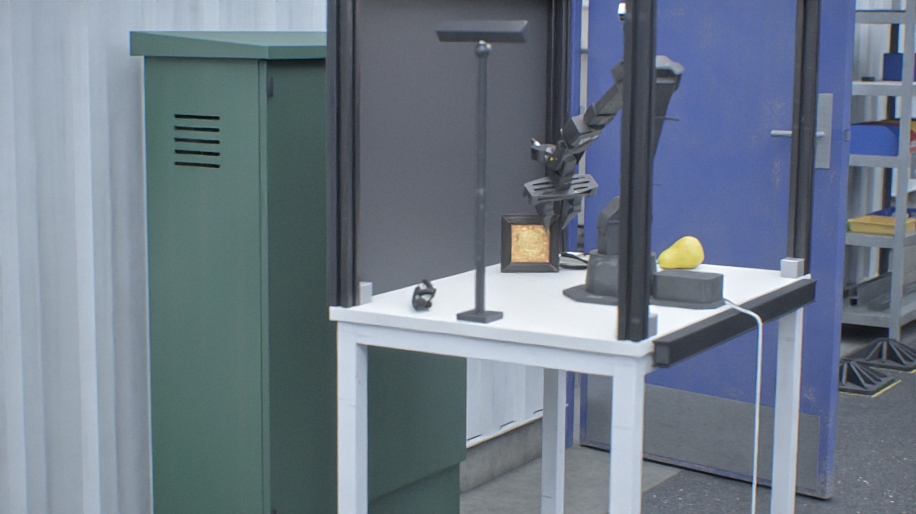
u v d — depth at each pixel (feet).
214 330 10.583
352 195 9.161
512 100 10.947
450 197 10.333
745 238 15.212
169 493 10.988
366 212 9.495
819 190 14.631
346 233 9.117
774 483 10.828
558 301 9.501
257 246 10.298
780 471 10.795
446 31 8.705
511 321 8.844
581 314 9.080
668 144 15.683
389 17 9.531
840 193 14.504
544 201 10.277
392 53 9.593
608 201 16.245
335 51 8.998
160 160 10.650
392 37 9.578
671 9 15.489
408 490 12.075
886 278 23.891
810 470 15.005
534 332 8.572
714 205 15.404
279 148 10.274
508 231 10.534
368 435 11.440
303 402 10.737
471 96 10.457
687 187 15.589
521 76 11.030
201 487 10.822
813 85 10.390
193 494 10.870
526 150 11.186
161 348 10.858
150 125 10.659
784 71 14.739
